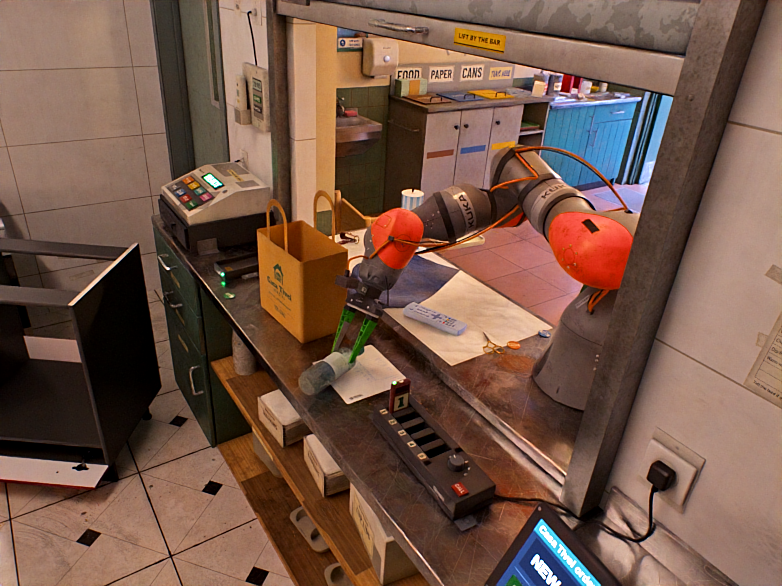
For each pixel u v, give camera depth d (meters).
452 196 1.497
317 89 1.907
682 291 0.913
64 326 3.249
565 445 1.256
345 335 1.648
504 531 1.093
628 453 1.074
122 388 2.292
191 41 2.946
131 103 3.131
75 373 2.557
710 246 0.860
